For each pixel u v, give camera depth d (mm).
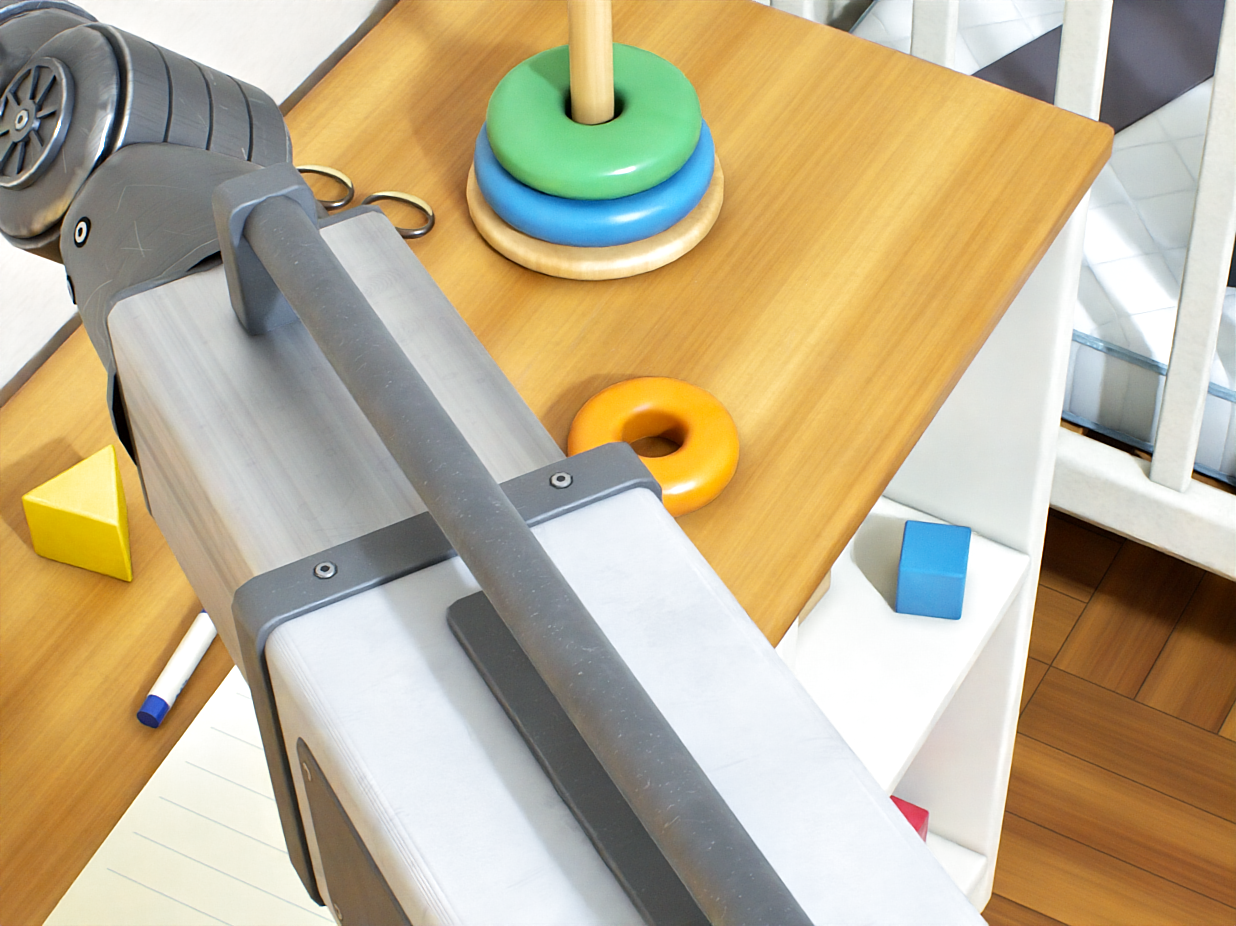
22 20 821
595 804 549
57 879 1014
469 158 1273
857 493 1136
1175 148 1625
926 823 1657
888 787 1383
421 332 676
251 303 673
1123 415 1558
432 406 600
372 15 1368
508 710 570
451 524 577
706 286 1215
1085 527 1941
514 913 534
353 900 602
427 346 672
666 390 1145
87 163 757
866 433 1157
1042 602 1897
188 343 679
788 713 568
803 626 1446
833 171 1264
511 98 1215
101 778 1045
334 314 624
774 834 545
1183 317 1439
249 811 1026
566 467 623
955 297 1209
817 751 560
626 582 598
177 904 999
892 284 1215
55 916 995
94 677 1077
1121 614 1889
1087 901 1735
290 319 682
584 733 536
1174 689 1845
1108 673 1855
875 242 1232
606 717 531
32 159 767
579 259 1210
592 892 537
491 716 572
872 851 540
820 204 1249
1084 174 1264
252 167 743
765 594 1101
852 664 1429
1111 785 1794
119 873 1008
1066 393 1570
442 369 666
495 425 650
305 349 674
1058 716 1832
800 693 573
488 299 1212
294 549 623
